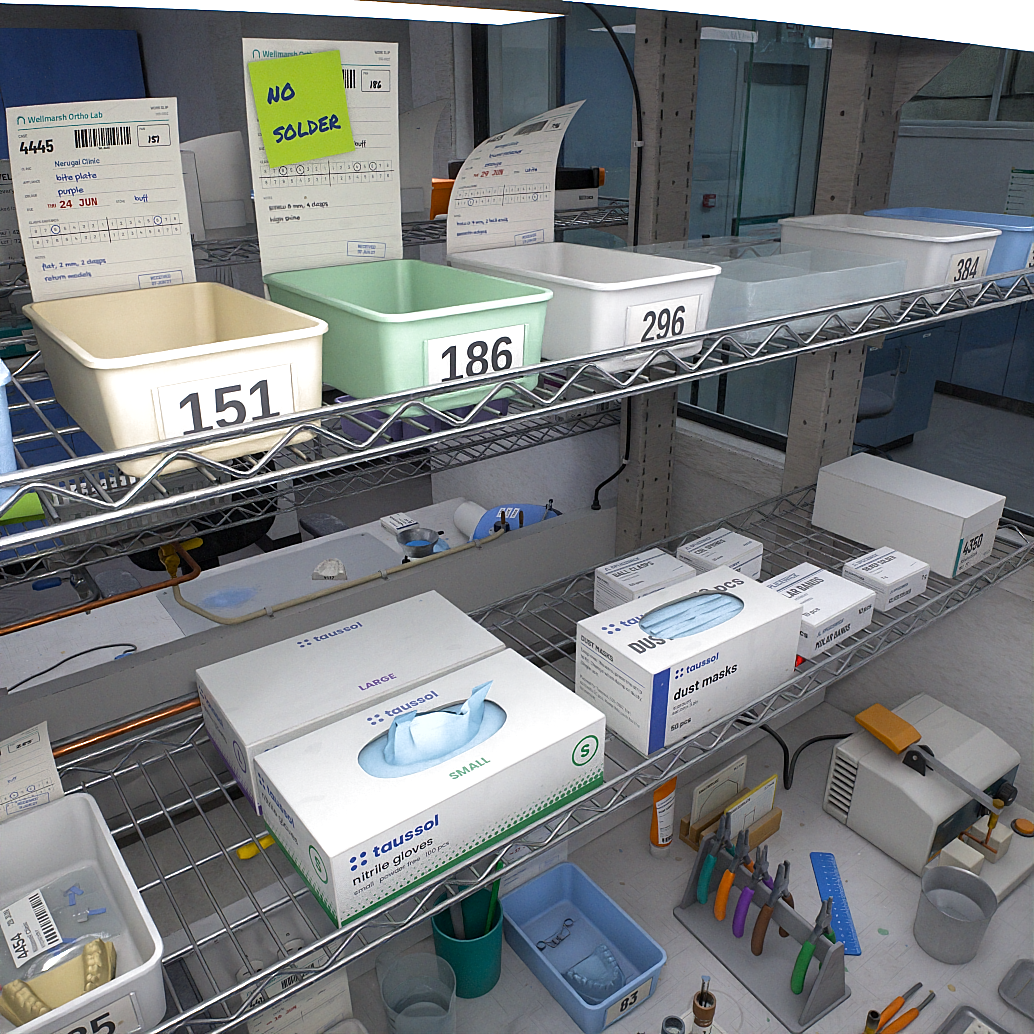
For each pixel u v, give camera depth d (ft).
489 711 2.309
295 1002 2.757
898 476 3.655
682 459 5.366
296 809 1.963
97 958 1.759
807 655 2.890
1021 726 4.051
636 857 3.834
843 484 3.666
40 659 5.275
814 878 3.708
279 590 6.027
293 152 1.857
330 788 2.025
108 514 1.265
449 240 2.173
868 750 3.860
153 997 1.676
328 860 1.842
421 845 1.994
